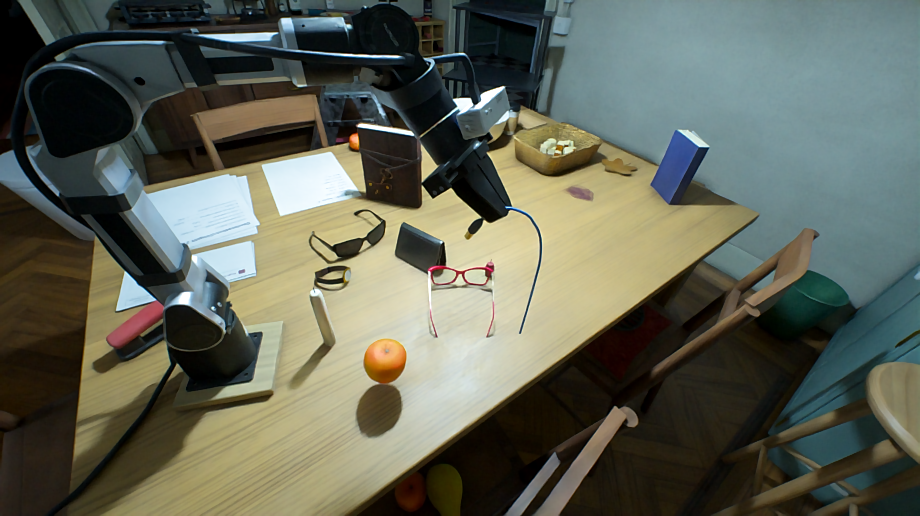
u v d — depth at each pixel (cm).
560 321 66.7
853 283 151.9
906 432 63.0
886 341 95.5
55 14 185.5
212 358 49.5
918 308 95.3
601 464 116.2
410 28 34.2
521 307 68.9
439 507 63.8
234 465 45.9
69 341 140.5
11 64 404.2
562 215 94.0
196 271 45.2
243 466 45.9
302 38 31.4
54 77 25.6
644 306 109.8
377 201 94.6
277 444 48.1
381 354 49.7
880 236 140.5
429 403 53.5
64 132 27.6
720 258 191.0
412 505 64.6
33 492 66.3
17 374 129.3
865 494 90.3
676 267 80.3
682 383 140.1
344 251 75.6
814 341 159.4
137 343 56.5
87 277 166.4
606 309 69.6
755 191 169.2
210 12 237.2
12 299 154.6
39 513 64.0
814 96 142.1
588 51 213.7
